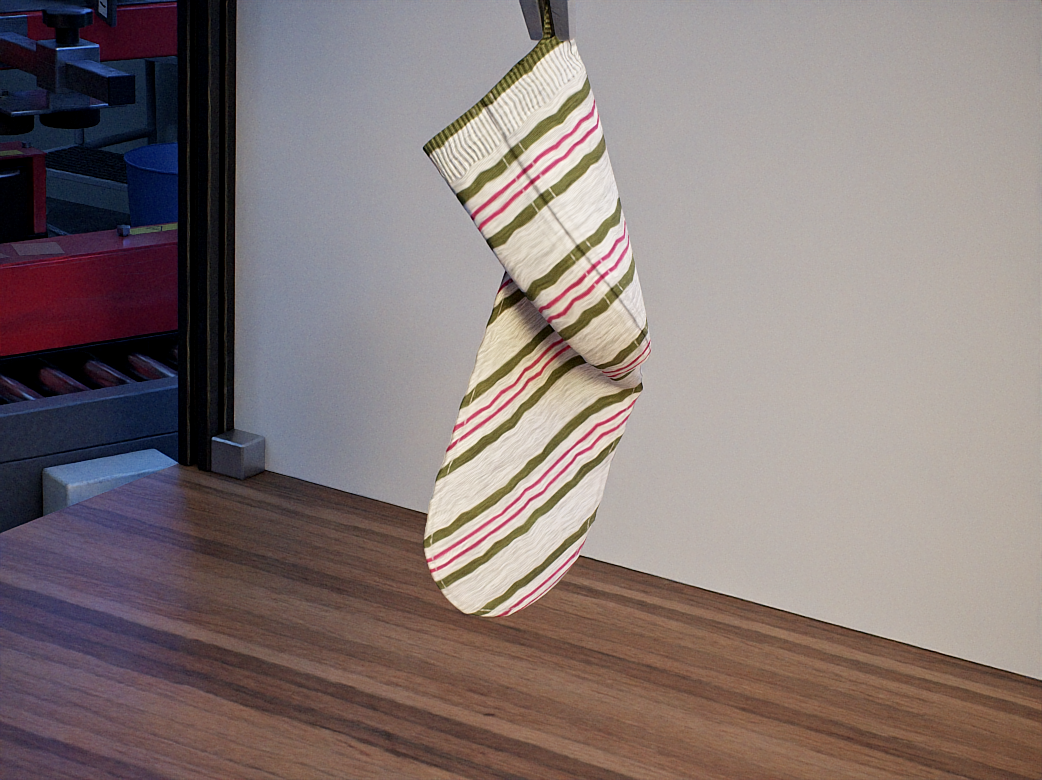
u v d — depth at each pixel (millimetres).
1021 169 1416
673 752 1372
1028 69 1400
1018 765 1374
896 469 1505
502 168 911
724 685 1461
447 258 1654
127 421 2361
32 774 1316
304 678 1447
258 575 1595
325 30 1665
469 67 1608
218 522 1683
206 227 1724
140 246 2489
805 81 1478
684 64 1521
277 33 1688
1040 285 1426
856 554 1535
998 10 1402
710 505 1585
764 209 1514
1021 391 1448
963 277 1452
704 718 1416
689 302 1558
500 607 998
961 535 1492
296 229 1719
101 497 1721
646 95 1541
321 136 1688
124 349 2520
